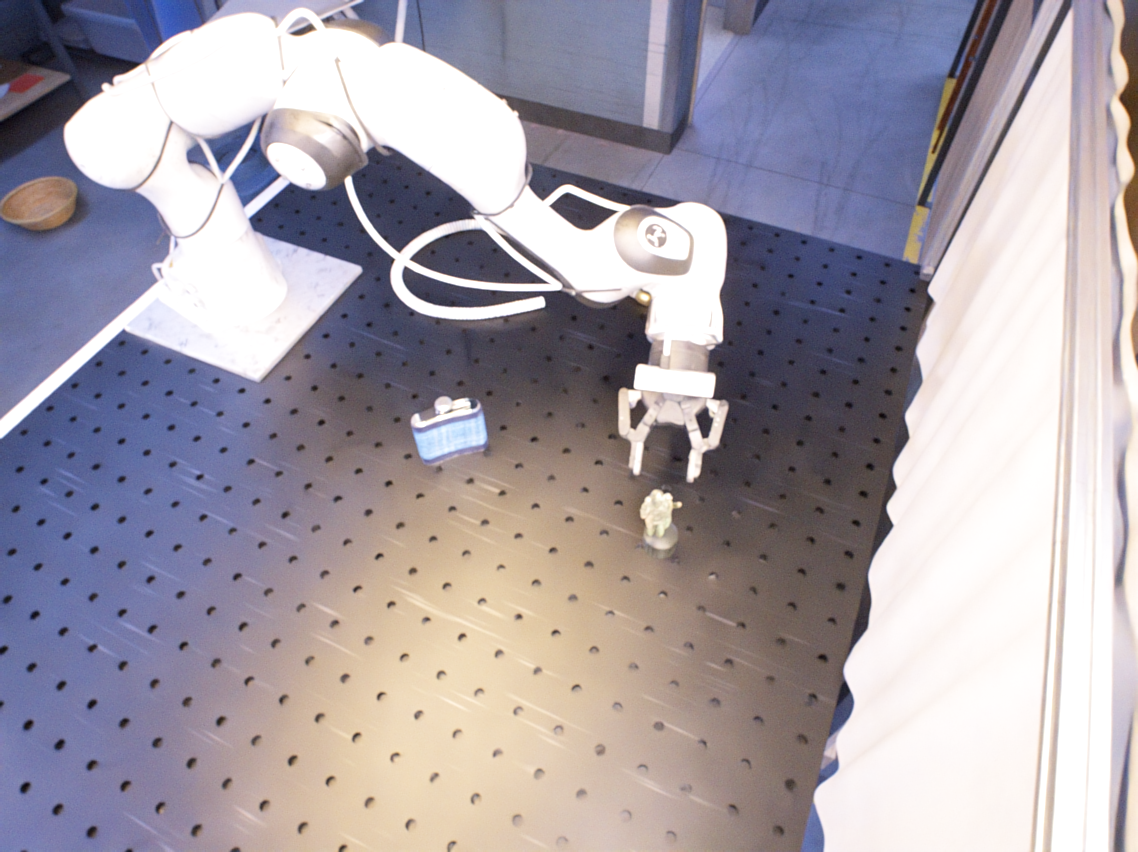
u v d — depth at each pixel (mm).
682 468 1034
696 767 794
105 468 1036
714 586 925
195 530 974
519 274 1285
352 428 1079
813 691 843
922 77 3347
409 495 1008
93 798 772
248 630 889
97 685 847
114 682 849
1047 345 568
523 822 772
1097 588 327
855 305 1237
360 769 793
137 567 941
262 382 1134
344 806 770
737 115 3133
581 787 782
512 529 975
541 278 1279
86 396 1118
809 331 1199
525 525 979
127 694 841
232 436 1070
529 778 788
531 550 956
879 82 3315
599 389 1124
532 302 1219
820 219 2691
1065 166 715
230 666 862
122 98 902
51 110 3206
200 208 1037
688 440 1064
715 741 810
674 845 748
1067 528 349
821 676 854
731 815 775
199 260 1108
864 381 1133
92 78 3379
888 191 2799
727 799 774
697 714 828
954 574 610
